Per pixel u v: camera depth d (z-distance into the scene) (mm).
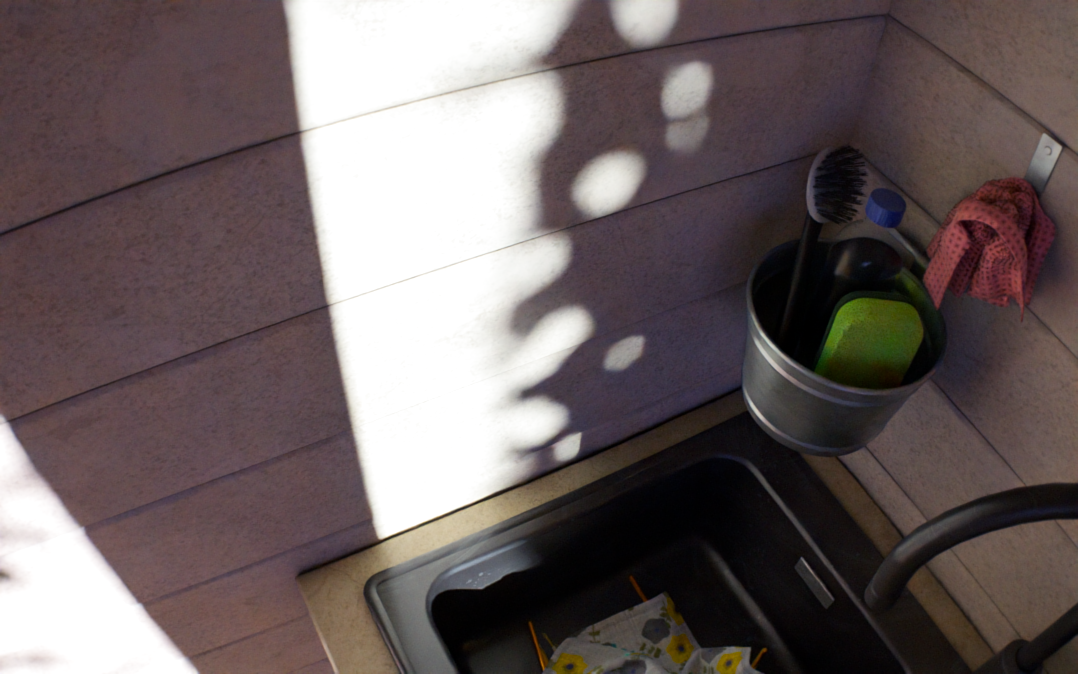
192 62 383
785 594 870
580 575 915
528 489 844
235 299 505
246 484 636
